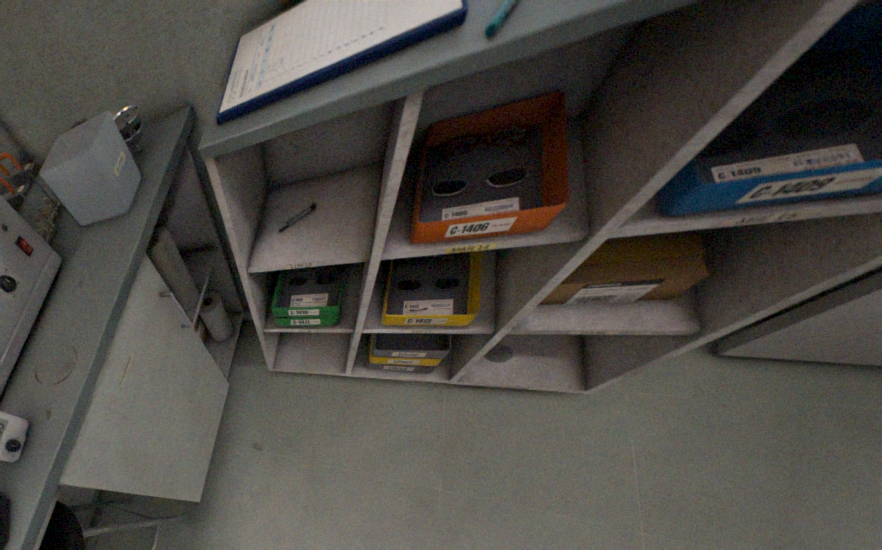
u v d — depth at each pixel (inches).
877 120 14.30
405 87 13.80
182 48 23.95
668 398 30.88
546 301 26.05
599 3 10.66
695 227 16.39
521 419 35.30
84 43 25.39
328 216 26.87
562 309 25.83
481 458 35.66
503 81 20.22
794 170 14.92
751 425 28.07
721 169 16.12
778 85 16.30
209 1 21.22
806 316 24.82
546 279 21.38
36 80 29.09
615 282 22.97
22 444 20.34
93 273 24.22
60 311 24.41
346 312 34.31
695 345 22.54
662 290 22.61
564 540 30.63
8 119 33.60
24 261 23.43
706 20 13.27
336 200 27.10
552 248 21.26
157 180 24.88
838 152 14.48
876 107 14.45
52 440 19.39
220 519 46.66
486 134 21.83
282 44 17.83
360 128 24.74
